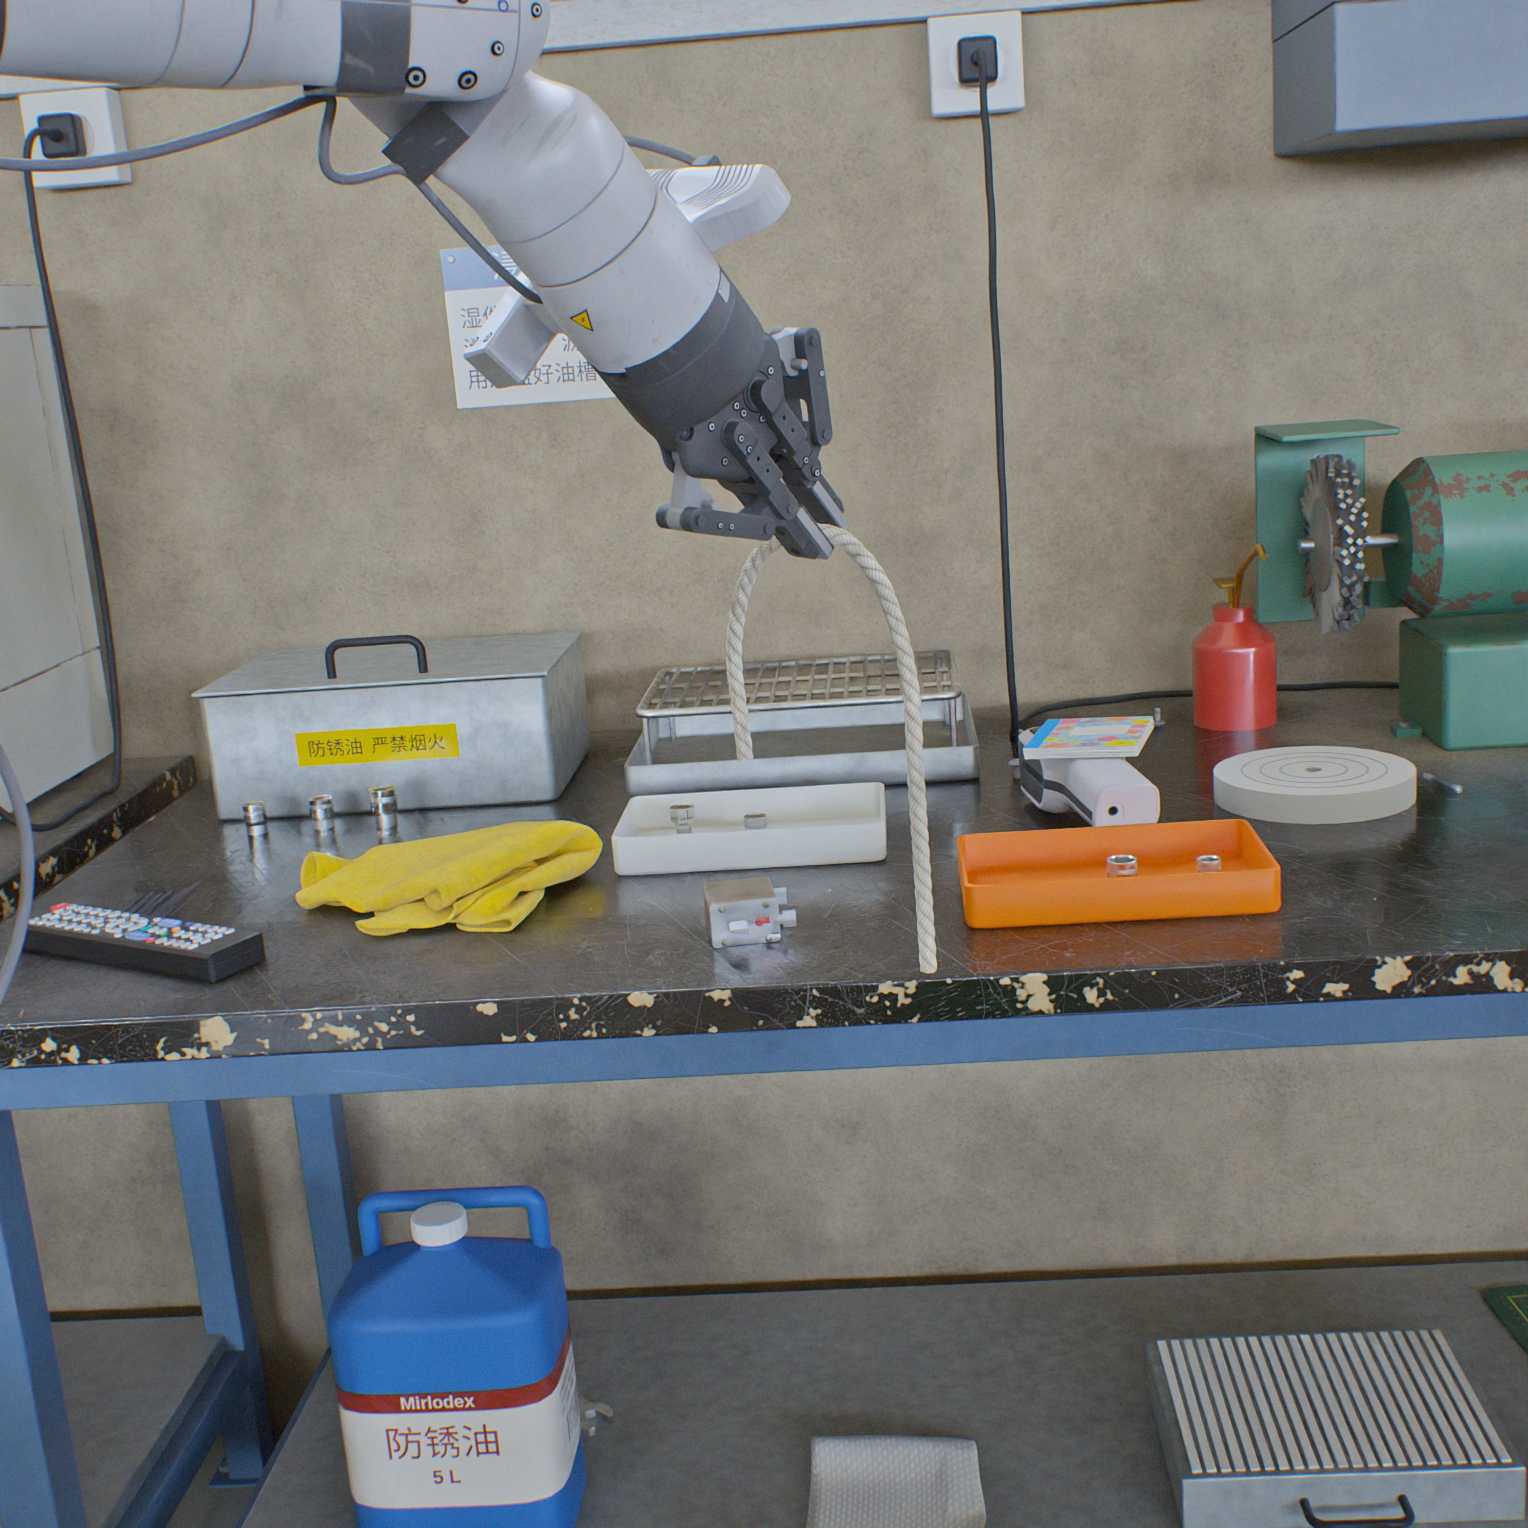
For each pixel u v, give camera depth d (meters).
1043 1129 1.963
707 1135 1.983
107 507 1.851
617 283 0.798
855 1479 1.642
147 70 0.646
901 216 1.750
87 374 1.821
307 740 1.586
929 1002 1.118
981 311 1.767
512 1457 1.551
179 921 1.260
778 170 1.745
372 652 1.720
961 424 1.793
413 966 1.201
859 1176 1.986
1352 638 1.824
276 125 1.756
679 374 0.834
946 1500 1.597
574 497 1.827
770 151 1.741
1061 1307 1.906
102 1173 2.027
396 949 1.237
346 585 1.859
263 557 1.856
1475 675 1.517
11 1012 1.172
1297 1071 1.935
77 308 1.806
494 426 1.814
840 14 1.686
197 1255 1.956
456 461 1.824
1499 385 1.761
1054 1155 1.970
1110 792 1.282
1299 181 1.726
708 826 1.467
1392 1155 1.952
